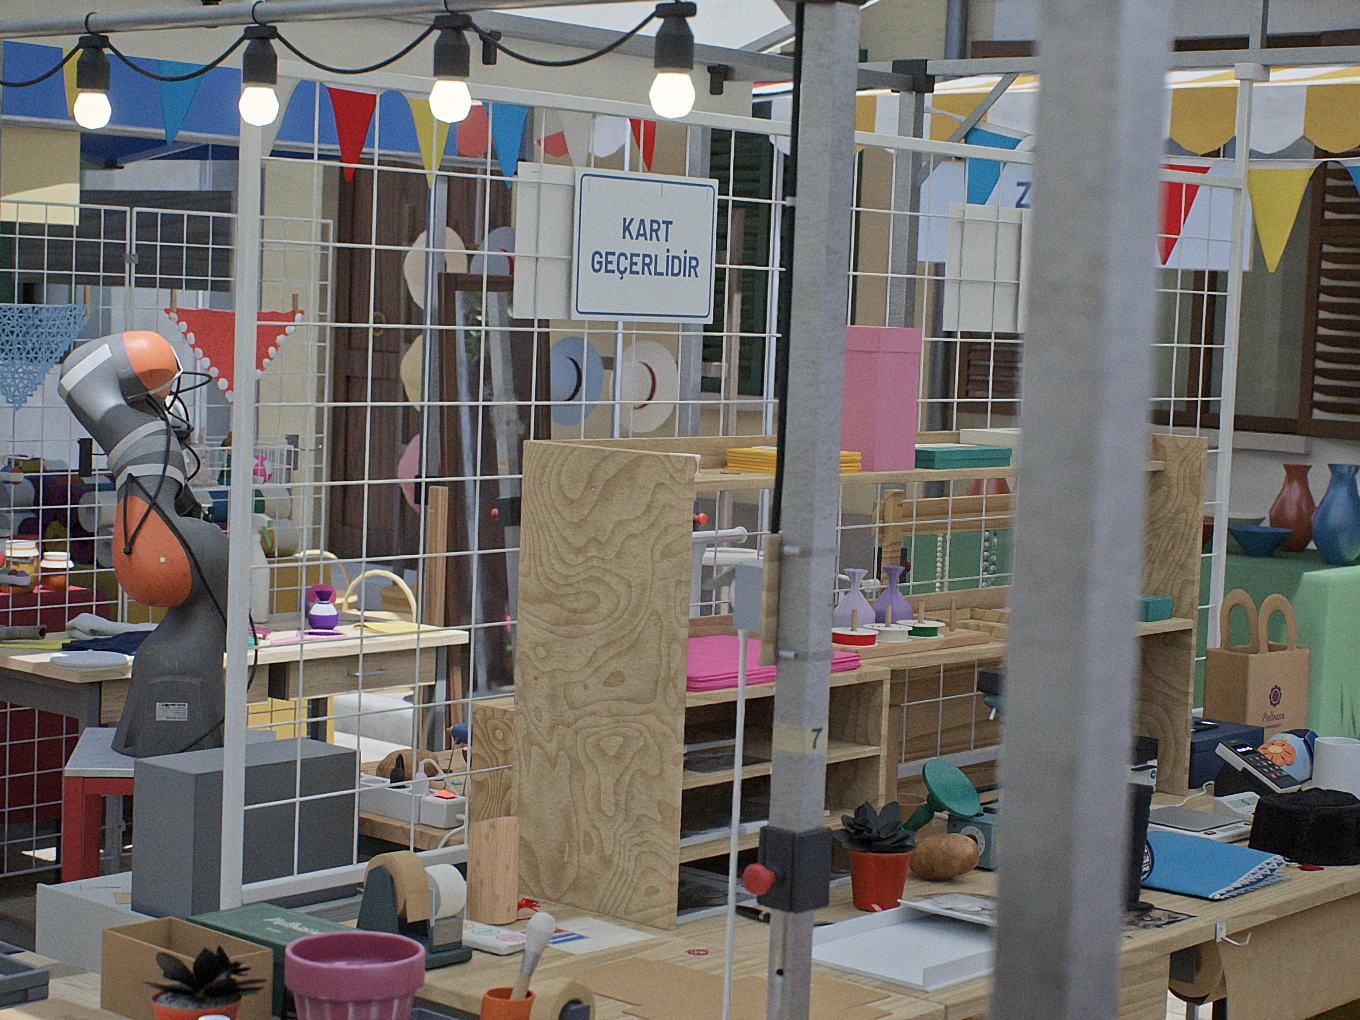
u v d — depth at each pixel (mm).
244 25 3105
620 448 3548
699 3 5432
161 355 5019
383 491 11898
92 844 5130
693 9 2559
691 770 3360
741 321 10571
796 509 2520
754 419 10279
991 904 3379
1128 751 1050
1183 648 4335
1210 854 3736
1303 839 3840
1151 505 4365
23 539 6522
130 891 3820
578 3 2655
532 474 3411
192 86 5320
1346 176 8556
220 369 6114
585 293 3577
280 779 3717
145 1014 2780
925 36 9668
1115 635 1035
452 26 2776
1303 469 7598
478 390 6483
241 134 3117
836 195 2491
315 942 2680
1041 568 1032
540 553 3407
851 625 3714
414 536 11744
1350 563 7286
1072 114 1015
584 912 3366
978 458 3961
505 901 3272
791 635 2530
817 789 2549
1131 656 1045
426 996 2997
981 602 4246
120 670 5291
